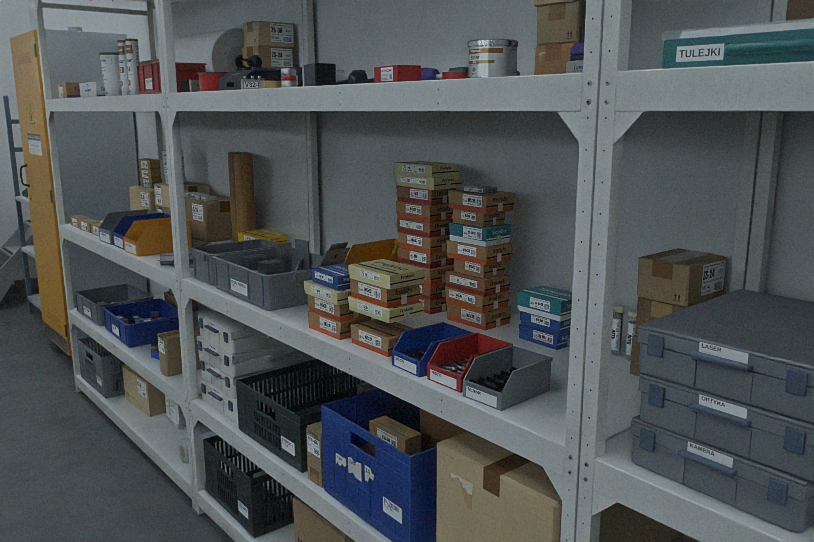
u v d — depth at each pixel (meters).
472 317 1.982
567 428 1.275
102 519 2.745
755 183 1.516
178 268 2.581
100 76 4.187
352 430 1.858
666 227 1.735
